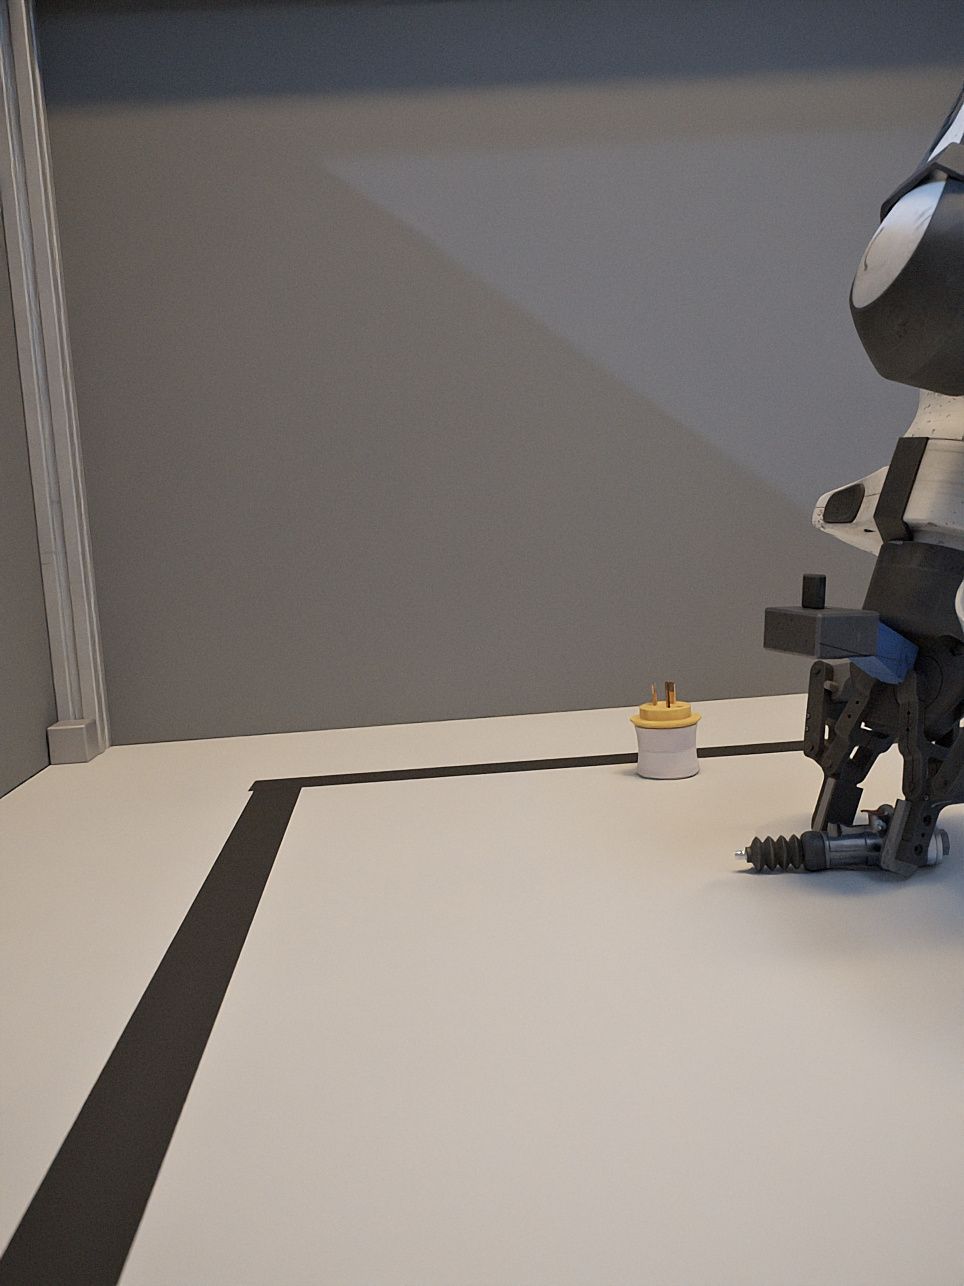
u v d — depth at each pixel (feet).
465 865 2.287
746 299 3.841
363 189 3.730
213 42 3.654
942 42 3.790
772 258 3.832
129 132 3.668
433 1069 1.449
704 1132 1.263
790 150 3.798
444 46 3.698
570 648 3.930
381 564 3.861
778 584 3.950
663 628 3.942
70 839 2.691
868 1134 1.238
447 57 3.702
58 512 3.681
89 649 3.703
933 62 3.796
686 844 2.328
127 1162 1.279
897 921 1.840
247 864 2.391
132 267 3.712
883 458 3.926
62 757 3.604
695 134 3.774
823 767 2.182
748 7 3.742
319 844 2.508
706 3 3.732
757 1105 1.312
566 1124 1.299
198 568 3.826
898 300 1.710
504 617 3.905
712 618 3.949
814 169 3.809
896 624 2.034
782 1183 1.160
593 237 3.789
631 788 2.819
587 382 3.838
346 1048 1.523
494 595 3.895
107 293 3.716
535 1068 1.434
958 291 1.650
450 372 3.808
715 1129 1.268
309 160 3.710
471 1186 1.191
